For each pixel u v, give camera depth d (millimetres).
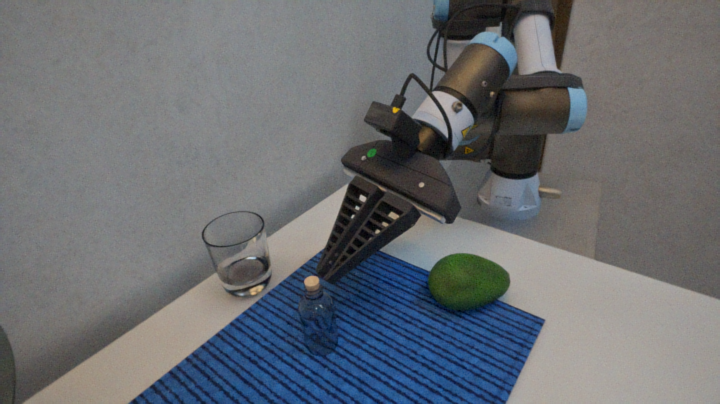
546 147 1187
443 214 398
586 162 1136
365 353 465
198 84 551
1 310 442
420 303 525
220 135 601
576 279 549
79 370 476
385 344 474
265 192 705
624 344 458
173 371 461
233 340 493
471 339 472
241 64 595
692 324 475
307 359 463
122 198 512
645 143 1028
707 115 927
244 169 654
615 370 432
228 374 453
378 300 534
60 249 472
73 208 471
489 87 453
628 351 450
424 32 972
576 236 742
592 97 1053
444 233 656
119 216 516
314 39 696
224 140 609
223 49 566
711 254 1053
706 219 1023
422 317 505
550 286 541
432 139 441
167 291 604
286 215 765
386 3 825
